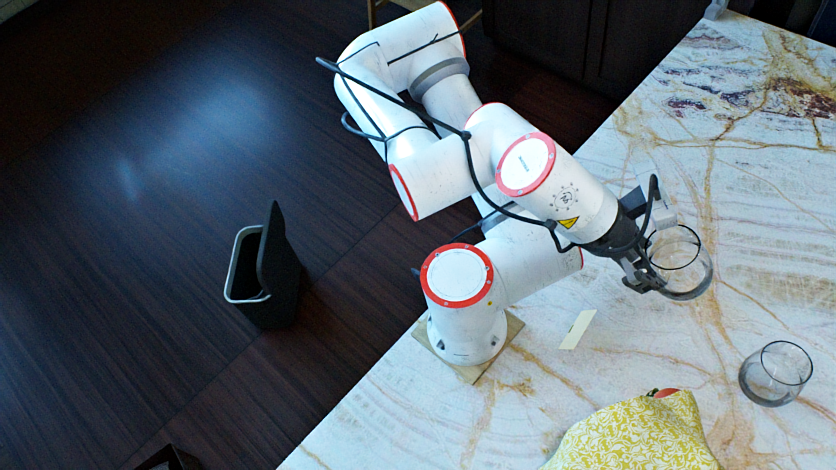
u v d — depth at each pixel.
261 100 2.786
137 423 2.021
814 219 1.128
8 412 2.120
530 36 2.442
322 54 2.893
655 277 0.782
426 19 1.011
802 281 1.068
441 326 0.993
